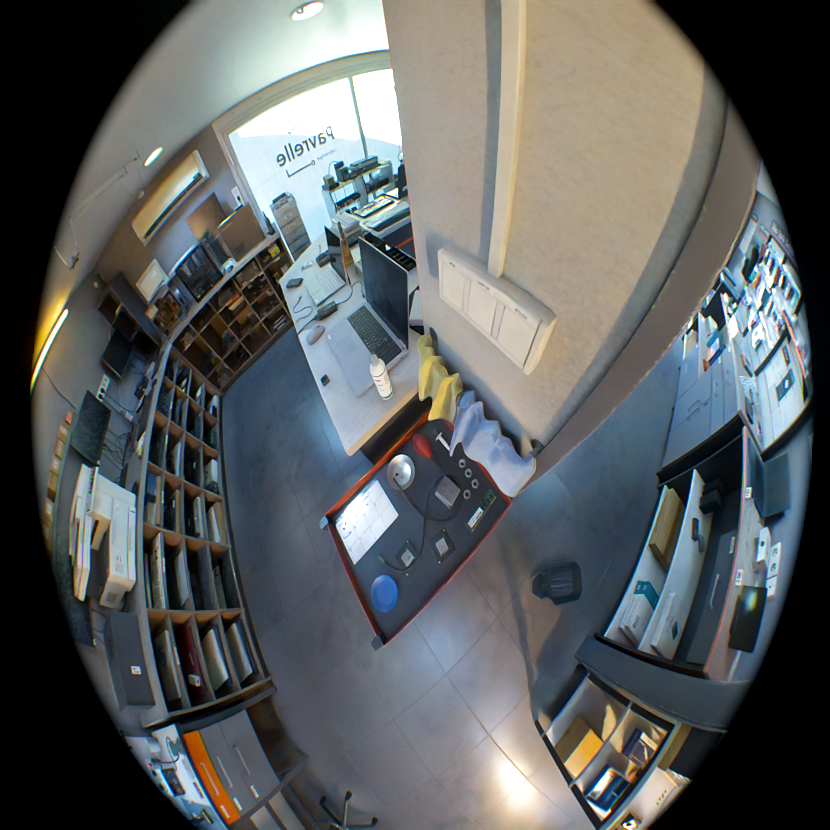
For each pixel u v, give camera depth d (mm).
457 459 734
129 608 366
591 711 627
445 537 625
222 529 1372
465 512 657
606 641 798
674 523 906
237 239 1570
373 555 634
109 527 384
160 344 1459
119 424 853
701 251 69
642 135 70
